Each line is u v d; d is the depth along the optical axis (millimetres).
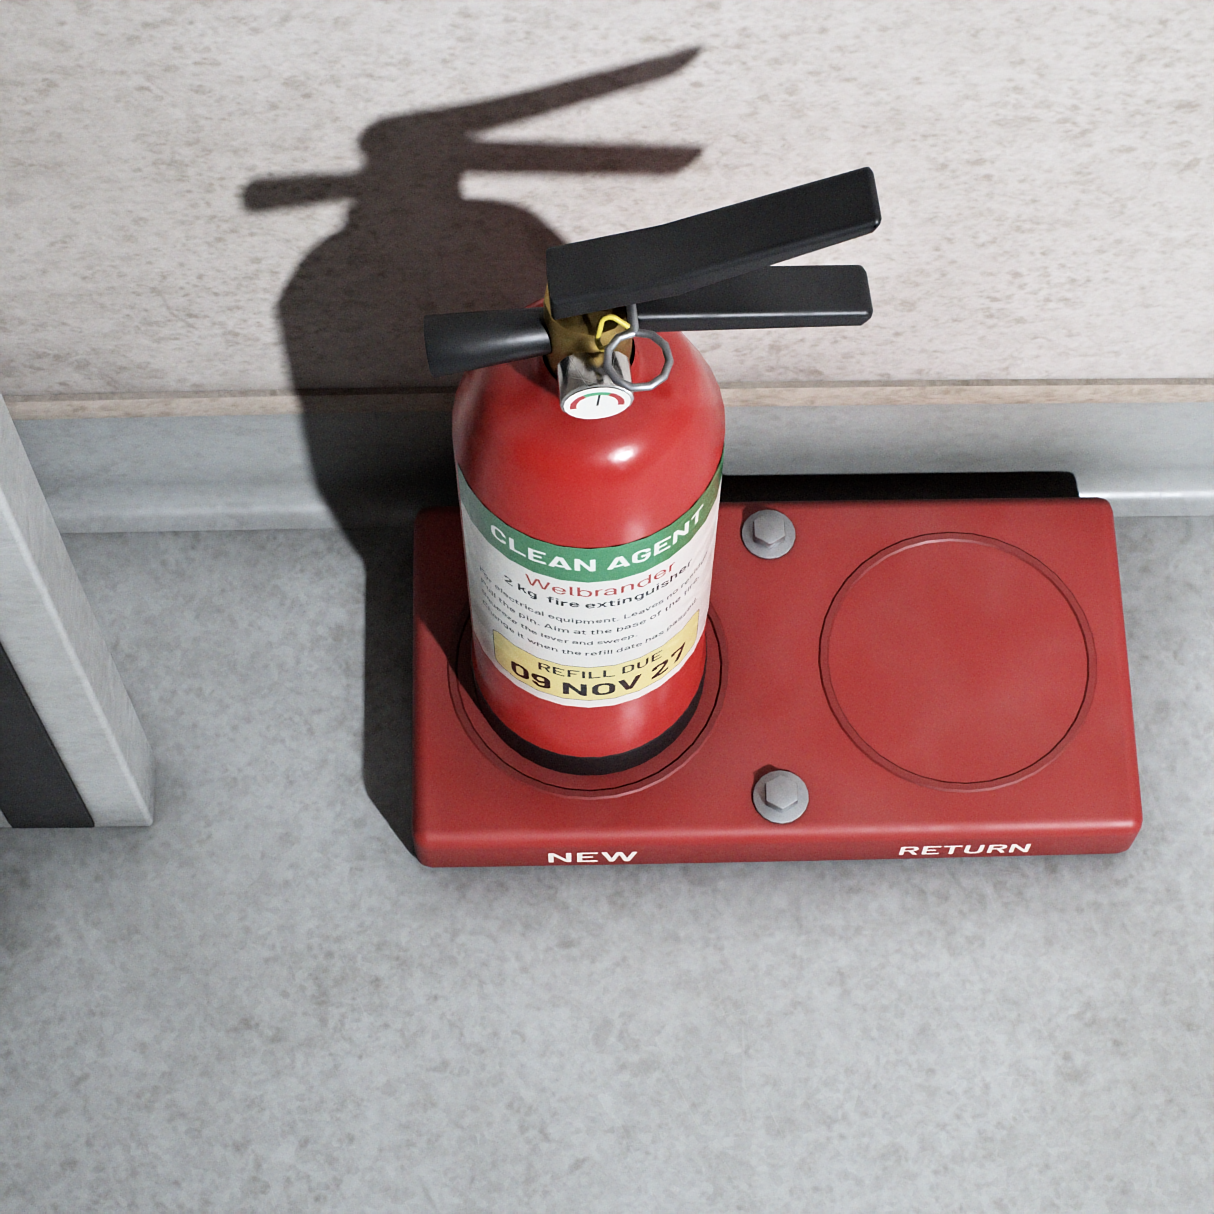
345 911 1289
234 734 1323
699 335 1231
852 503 1327
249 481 1354
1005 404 1293
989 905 1292
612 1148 1246
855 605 1305
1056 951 1283
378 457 1333
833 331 1229
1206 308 1213
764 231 932
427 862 1284
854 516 1323
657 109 1060
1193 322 1225
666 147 1085
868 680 1290
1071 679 1291
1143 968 1280
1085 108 1062
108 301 1189
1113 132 1078
